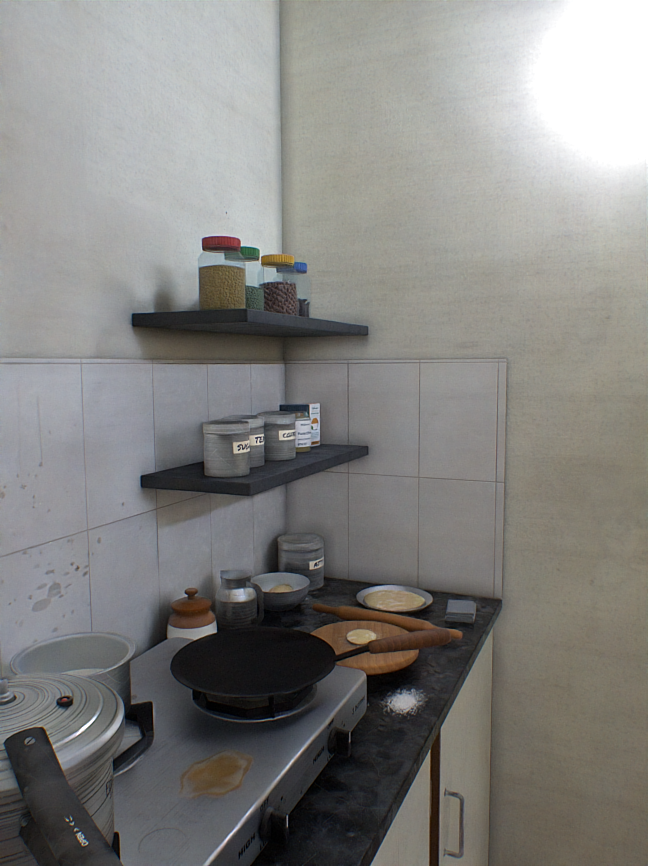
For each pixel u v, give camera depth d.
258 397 1.805
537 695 1.746
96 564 1.268
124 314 1.327
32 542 1.128
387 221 1.787
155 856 0.719
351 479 1.887
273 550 1.914
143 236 1.370
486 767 1.704
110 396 1.287
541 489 1.695
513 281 1.675
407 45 1.724
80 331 1.222
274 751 0.914
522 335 1.679
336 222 1.843
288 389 1.939
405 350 1.800
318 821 0.903
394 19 1.731
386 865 0.964
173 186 1.454
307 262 1.888
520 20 1.614
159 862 0.710
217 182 1.606
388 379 1.818
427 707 1.202
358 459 1.874
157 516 1.430
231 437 1.329
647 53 1.516
